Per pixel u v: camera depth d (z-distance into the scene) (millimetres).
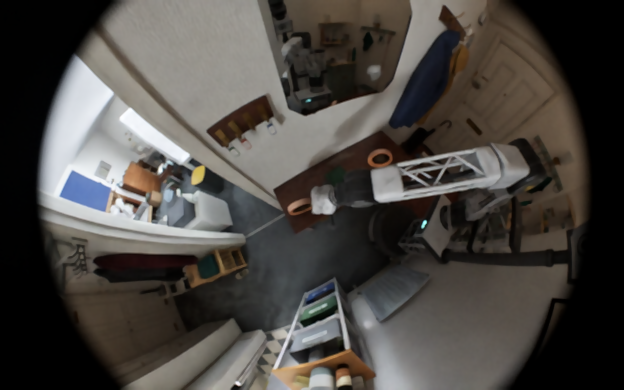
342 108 481
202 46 93
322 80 309
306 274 1234
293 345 394
